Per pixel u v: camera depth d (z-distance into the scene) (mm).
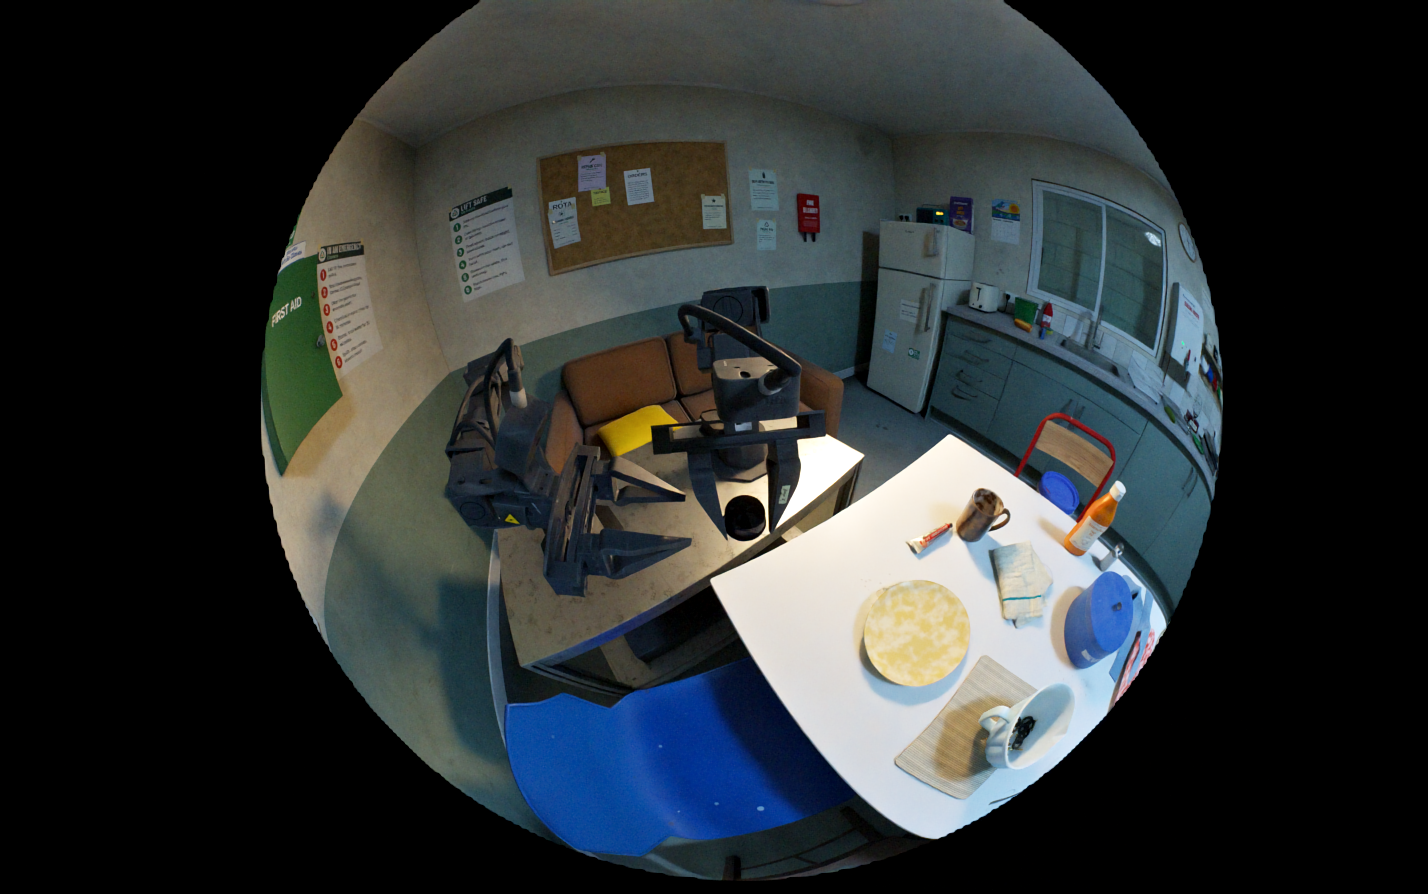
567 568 162
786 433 250
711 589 874
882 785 104
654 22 406
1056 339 1068
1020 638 233
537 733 162
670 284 1617
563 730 213
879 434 1926
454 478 178
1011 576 333
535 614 387
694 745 321
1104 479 432
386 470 498
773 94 1201
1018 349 1189
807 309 2153
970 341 1489
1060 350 913
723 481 723
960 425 1771
